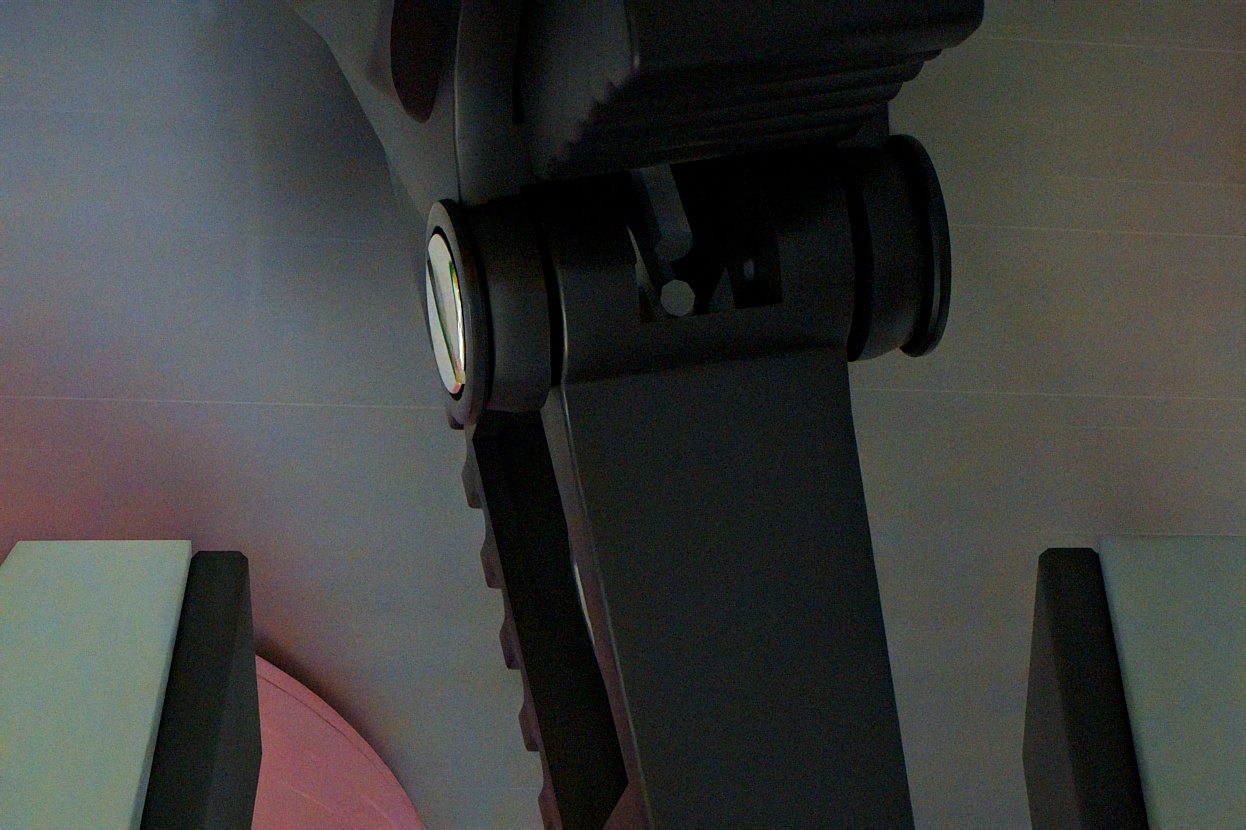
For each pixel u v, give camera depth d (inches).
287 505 9.32
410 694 9.82
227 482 9.23
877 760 6.84
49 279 8.73
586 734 7.64
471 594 9.64
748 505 6.91
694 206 7.38
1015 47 8.89
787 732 6.83
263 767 9.04
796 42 5.93
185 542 4.47
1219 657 4.09
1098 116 9.08
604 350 6.81
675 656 6.84
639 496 6.89
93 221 8.65
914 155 6.89
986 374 9.53
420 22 6.70
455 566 9.57
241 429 9.14
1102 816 3.91
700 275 7.41
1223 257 9.45
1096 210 9.26
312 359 9.04
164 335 8.90
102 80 8.41
